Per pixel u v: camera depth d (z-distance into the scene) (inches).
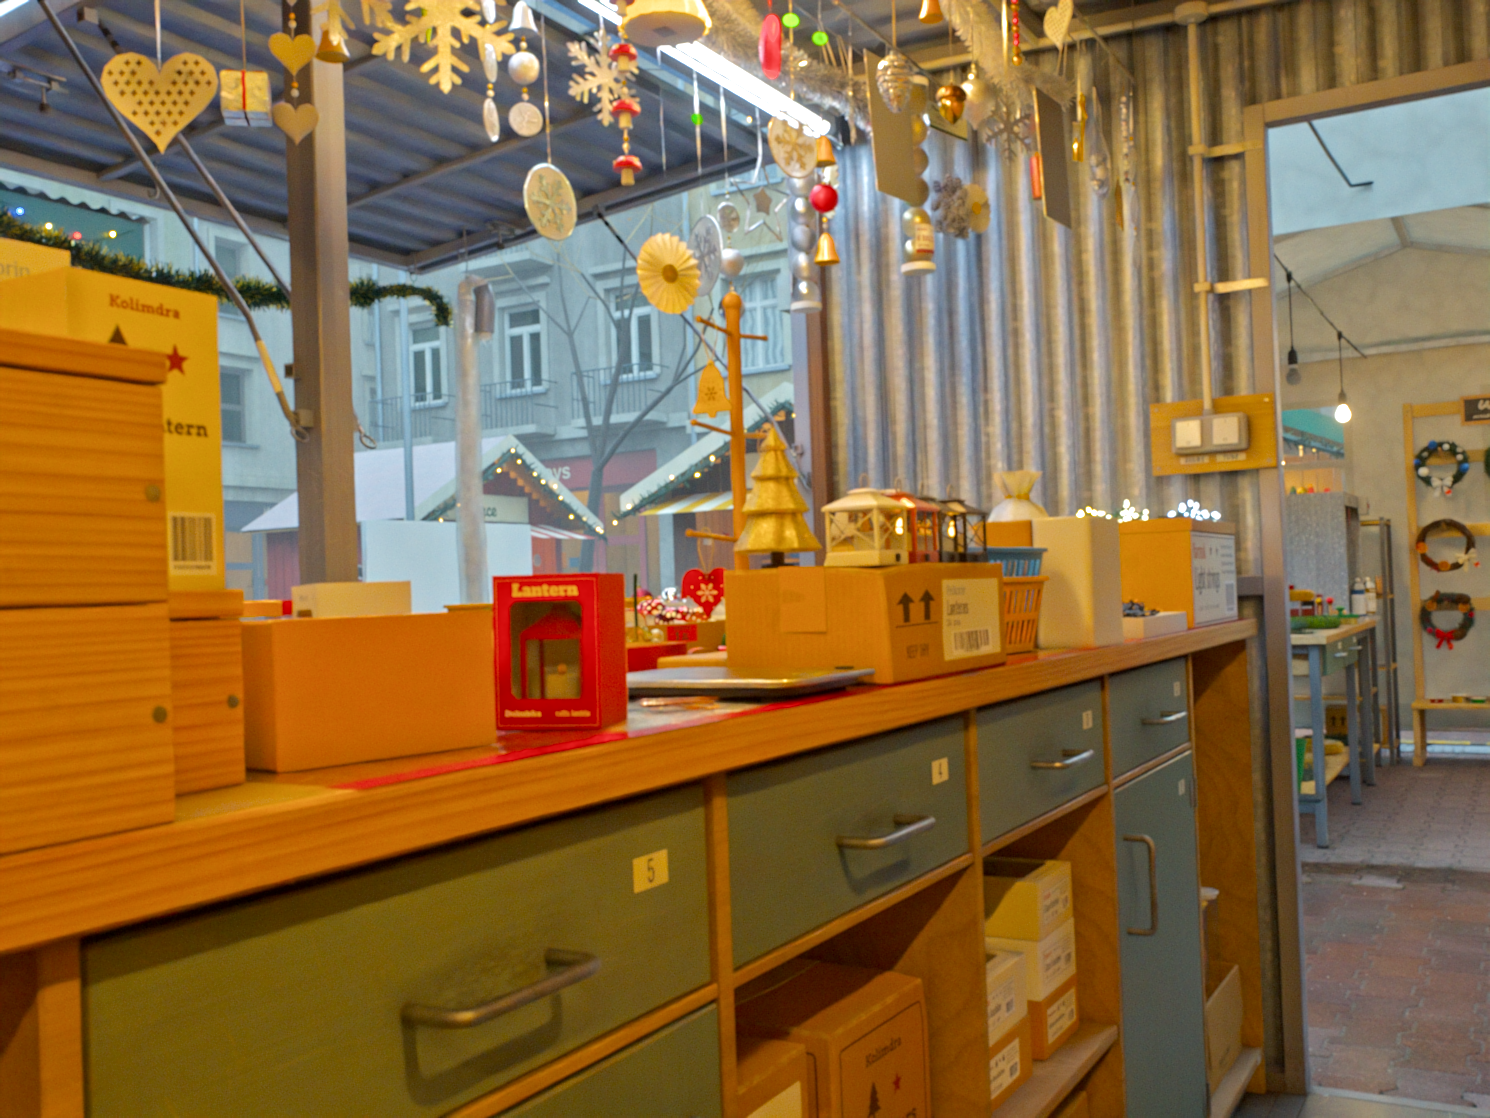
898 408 127.49
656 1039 35.98
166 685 22.92
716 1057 38.49
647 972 36.03
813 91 105.37
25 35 93.03
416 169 128.04
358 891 27.45
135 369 22.57
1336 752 253.05
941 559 54.67
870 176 128.76
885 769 49.42
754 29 102.73
